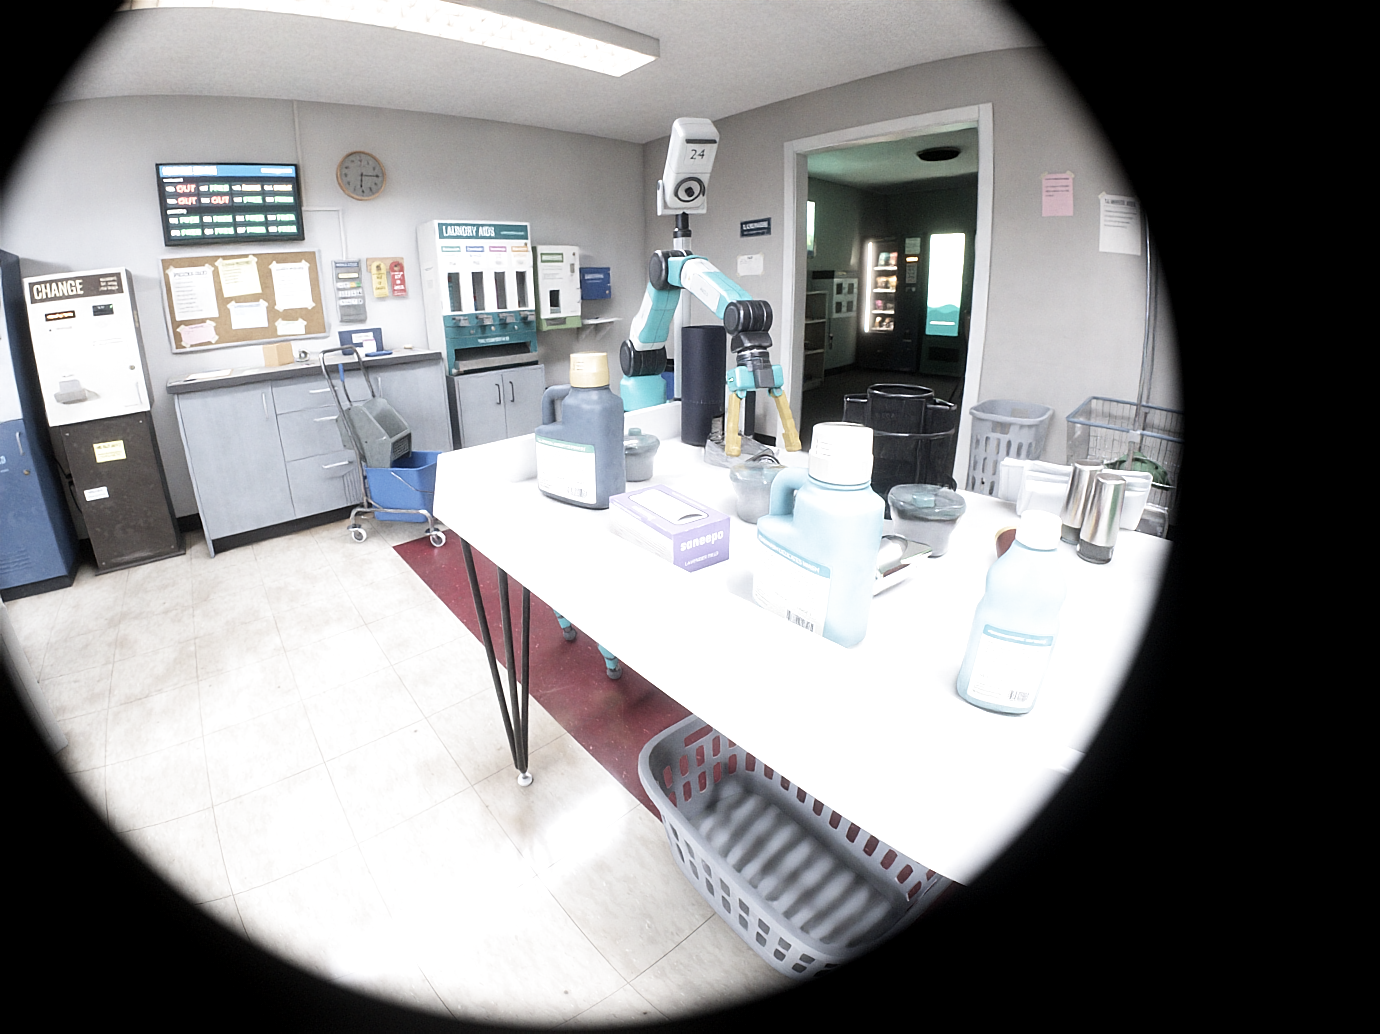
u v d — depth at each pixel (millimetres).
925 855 361
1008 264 2504
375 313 3363
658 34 2383
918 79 2634
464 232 3273
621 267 4478
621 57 2451
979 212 2551
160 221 2585
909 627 590
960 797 345
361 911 961
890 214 7054
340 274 3157
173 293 2673
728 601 540
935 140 4160
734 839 1104
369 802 1244
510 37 2201
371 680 1705
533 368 3662
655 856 1085
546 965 858
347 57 2402
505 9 1963
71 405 2216
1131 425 2153
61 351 2157
